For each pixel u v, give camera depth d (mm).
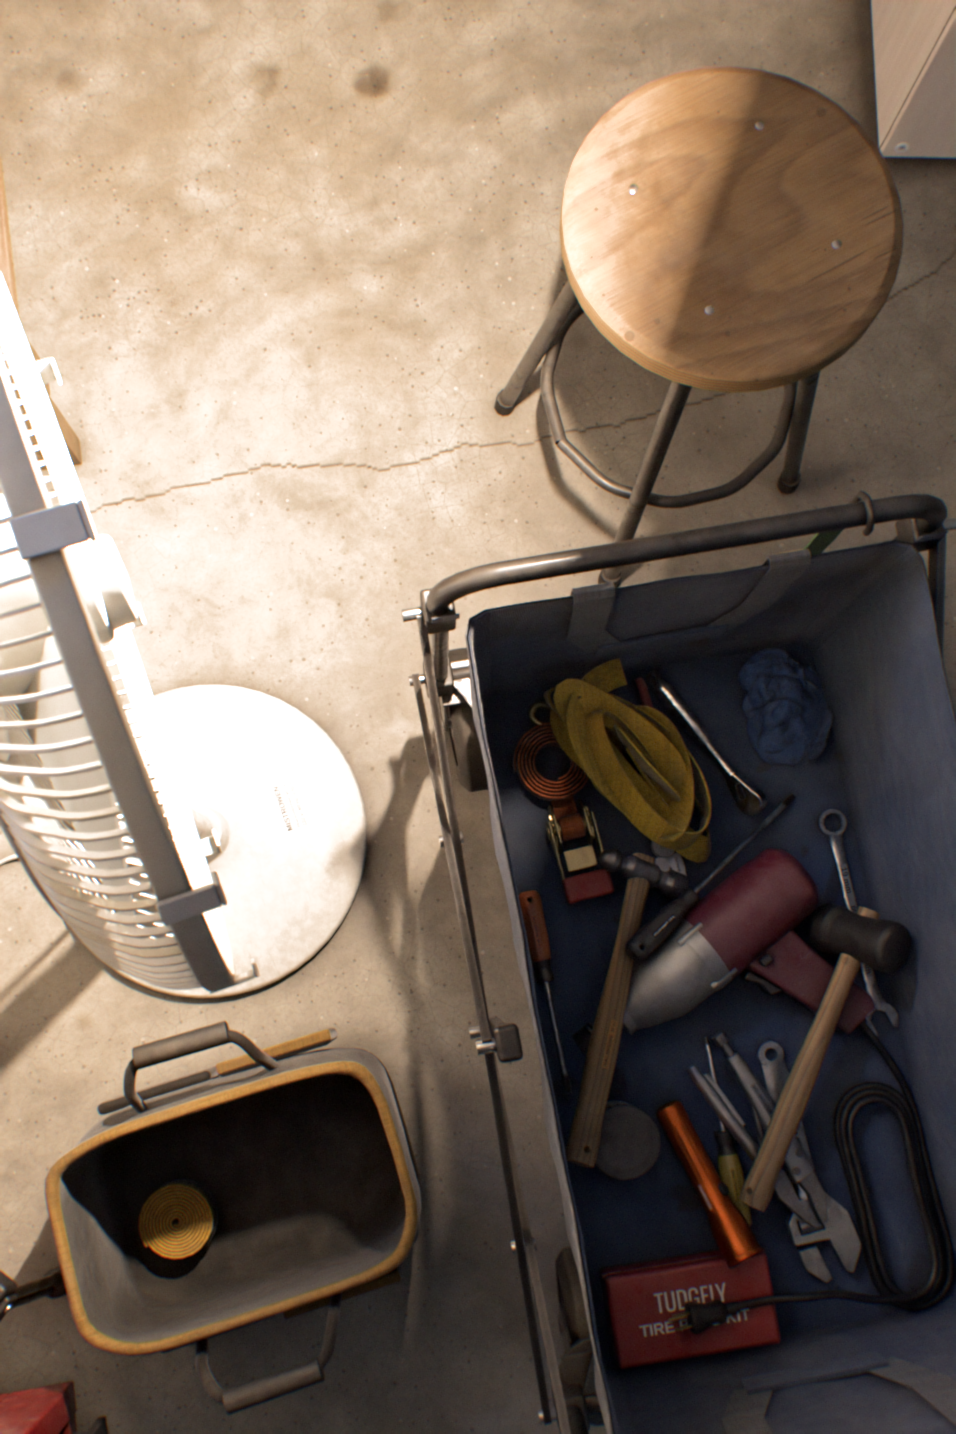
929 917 1337
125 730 520
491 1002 1684
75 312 1824
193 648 1750
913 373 1843
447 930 1697
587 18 1921
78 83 1882
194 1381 1599
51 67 1885
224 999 1675
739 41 1922
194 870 865
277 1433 1592
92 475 1786
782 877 1391
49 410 882
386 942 1693
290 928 1661
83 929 608
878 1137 1431
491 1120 1660
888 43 1834
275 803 1675
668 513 1799
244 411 1807
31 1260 1617
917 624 1254
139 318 1825
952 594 1791
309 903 1666
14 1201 1628
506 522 1791
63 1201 1425
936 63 1677
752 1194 1358
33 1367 1597
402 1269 1627
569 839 1453
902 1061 1445
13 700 517
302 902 1664
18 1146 1639
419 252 1853
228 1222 1619
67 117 1873
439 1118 1658
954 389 1841
